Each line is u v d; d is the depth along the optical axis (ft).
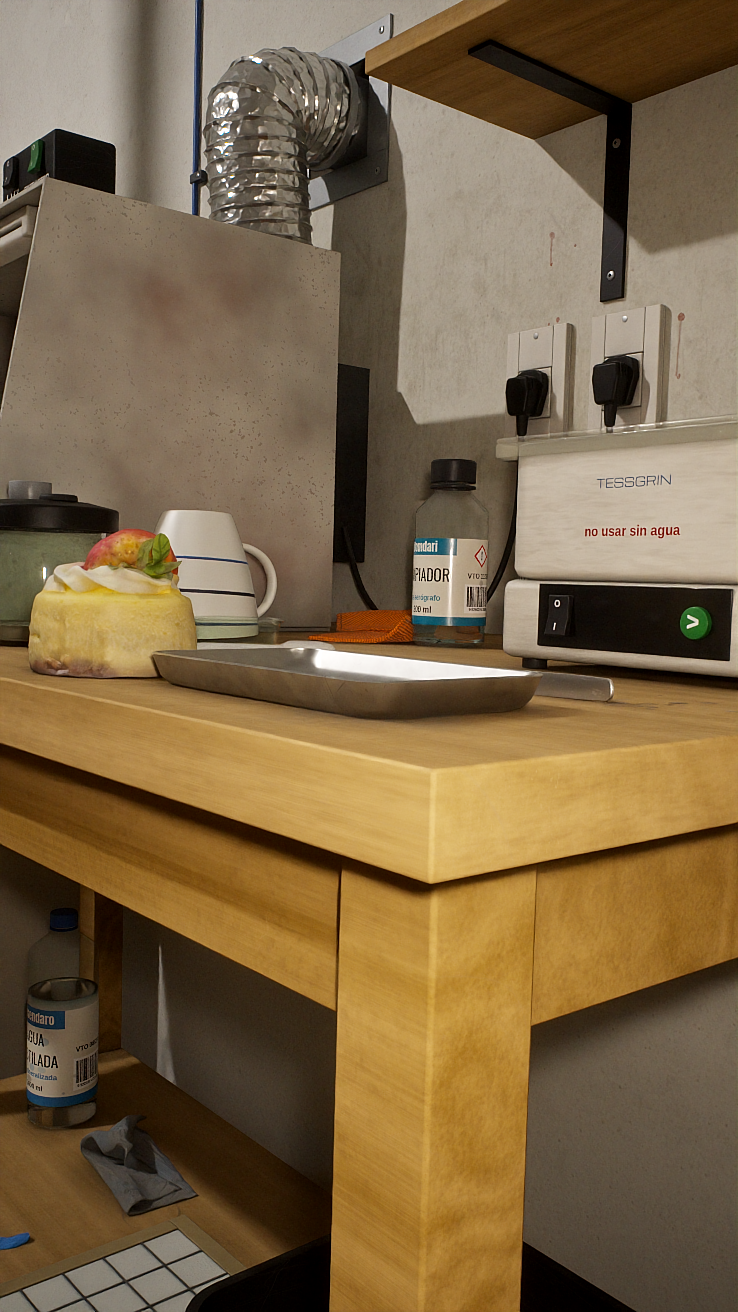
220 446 3.068
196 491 3.031
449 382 3.749
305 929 1.320
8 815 1.983
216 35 4.772
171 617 1.729
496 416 3.590
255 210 3.802
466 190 3.668
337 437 3.836
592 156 3.276
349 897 1.189
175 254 2.942
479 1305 1.171
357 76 4.064
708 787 1.208
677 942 1.419
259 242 3.100
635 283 3.171
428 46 2.859
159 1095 4.833
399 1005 1.132
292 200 3.845
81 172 2.790
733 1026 2.987
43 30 6.057
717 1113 3.030
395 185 3.929
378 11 3.978
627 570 1.910
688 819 1.189
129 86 5.354
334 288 3.271
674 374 3.080
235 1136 4.498
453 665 1.551
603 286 3.240
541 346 3.403
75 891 5.600
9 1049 5.441
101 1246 3.627
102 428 2.849
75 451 2.808
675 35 2.765
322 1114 4.377
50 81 6.005
